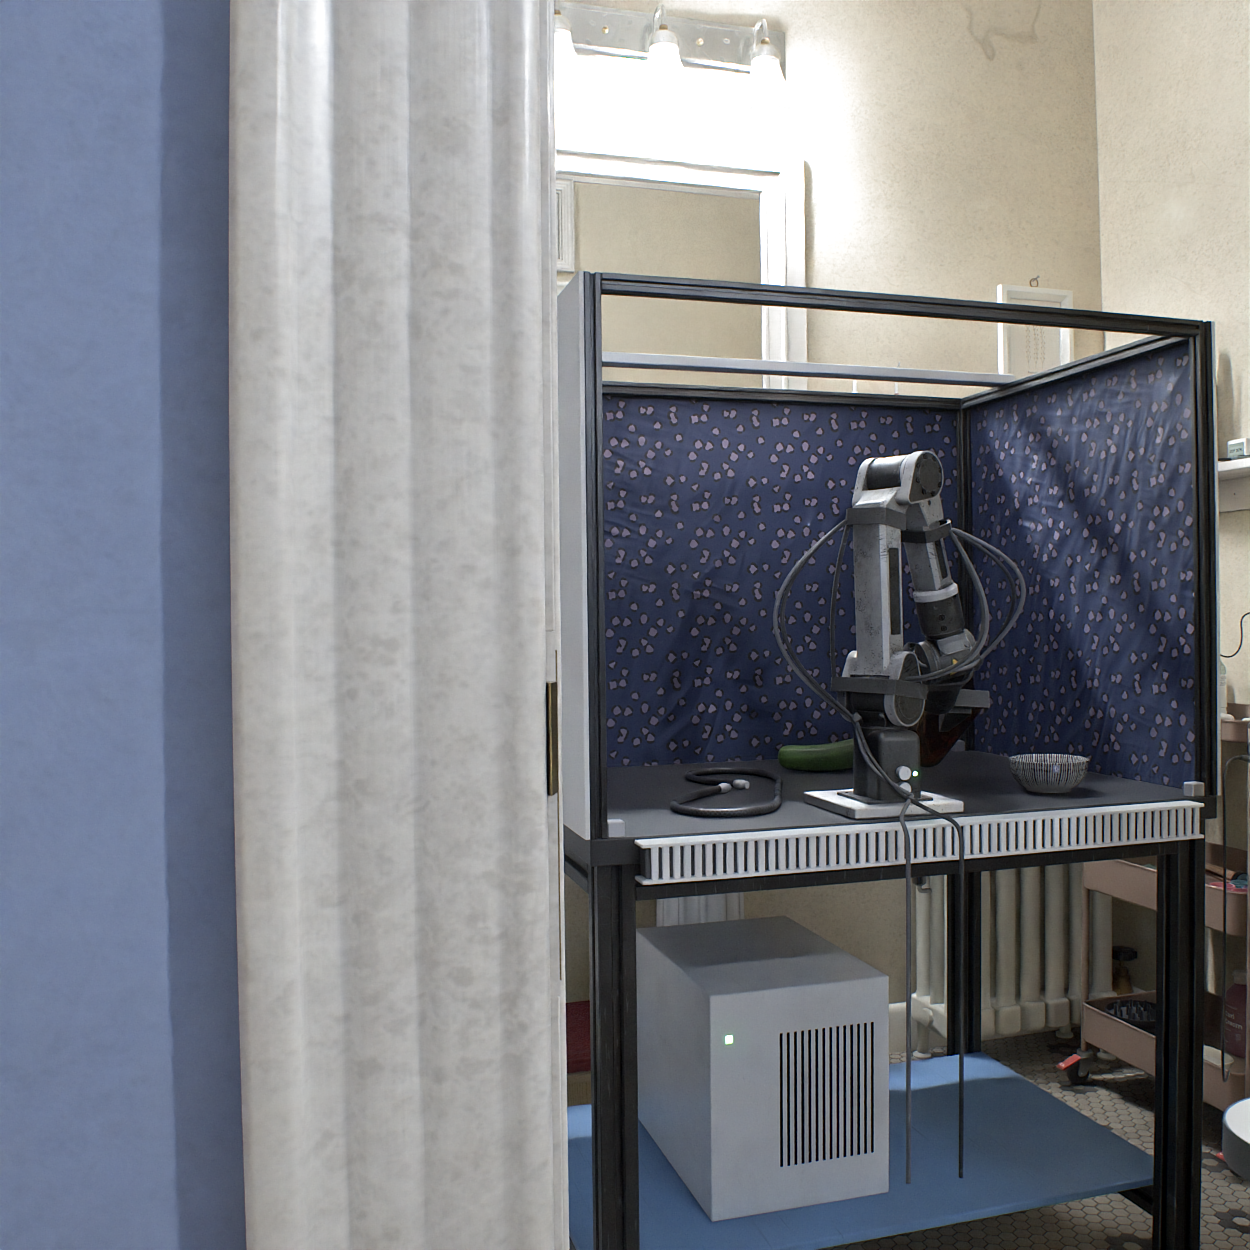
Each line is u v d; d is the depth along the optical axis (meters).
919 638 2.078
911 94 2.707
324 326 0.409
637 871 1.320
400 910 0.418
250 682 0.392
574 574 1.325
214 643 0.416
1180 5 2.567
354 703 0.413
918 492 1.465
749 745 1.989
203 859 0.414
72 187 0.402
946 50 2.734
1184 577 1.584
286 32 0.397
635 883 1.330
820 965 1.601
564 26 2.346
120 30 0.406
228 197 0.416
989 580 2.038
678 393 1.933
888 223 2.689
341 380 0.414
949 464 2.094
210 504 0.415
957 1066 1.986
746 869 1.317
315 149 0.408
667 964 1.647
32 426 0.398
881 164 2.684
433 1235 0.424
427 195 0.420
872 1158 1.542
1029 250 2.797
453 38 0.423
